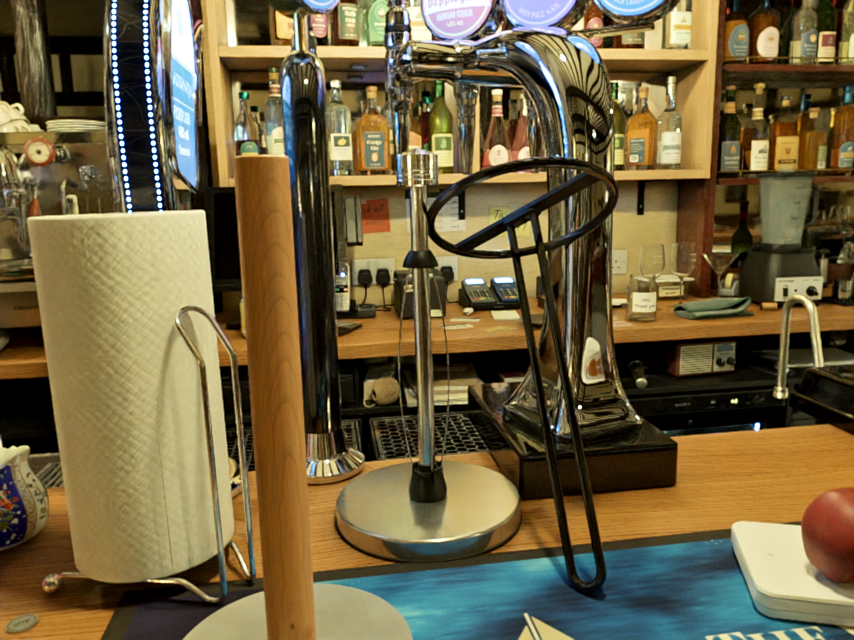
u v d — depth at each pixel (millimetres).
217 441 556
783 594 484
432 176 595
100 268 478
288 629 410
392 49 861
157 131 618
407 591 535
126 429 500
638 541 603
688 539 604
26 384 2105
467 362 2250
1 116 1803
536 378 589
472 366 2060
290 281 382
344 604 476
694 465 769
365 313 2089
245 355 1706
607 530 628
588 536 618
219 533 511
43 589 539
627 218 2427
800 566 519
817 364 1031
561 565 567
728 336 1906
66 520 671
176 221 504
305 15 749
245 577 556
